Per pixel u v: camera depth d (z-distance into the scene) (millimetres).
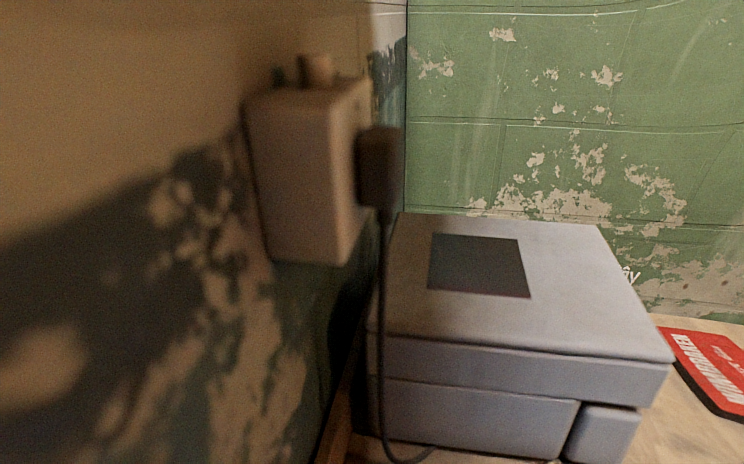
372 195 208
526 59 705
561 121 747
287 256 208
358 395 422
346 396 366
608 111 721
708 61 664
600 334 291
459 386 327
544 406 320
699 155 732
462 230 432
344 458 374
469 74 735
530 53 698
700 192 765
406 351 315
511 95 741
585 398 307
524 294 334
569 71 701
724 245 811
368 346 320
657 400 423
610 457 337
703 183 756
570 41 676
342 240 198
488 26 689
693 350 466
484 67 725
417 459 364
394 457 338
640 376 286
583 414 322
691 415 412
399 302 327
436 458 372
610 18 649
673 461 373
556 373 299
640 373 285
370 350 322
